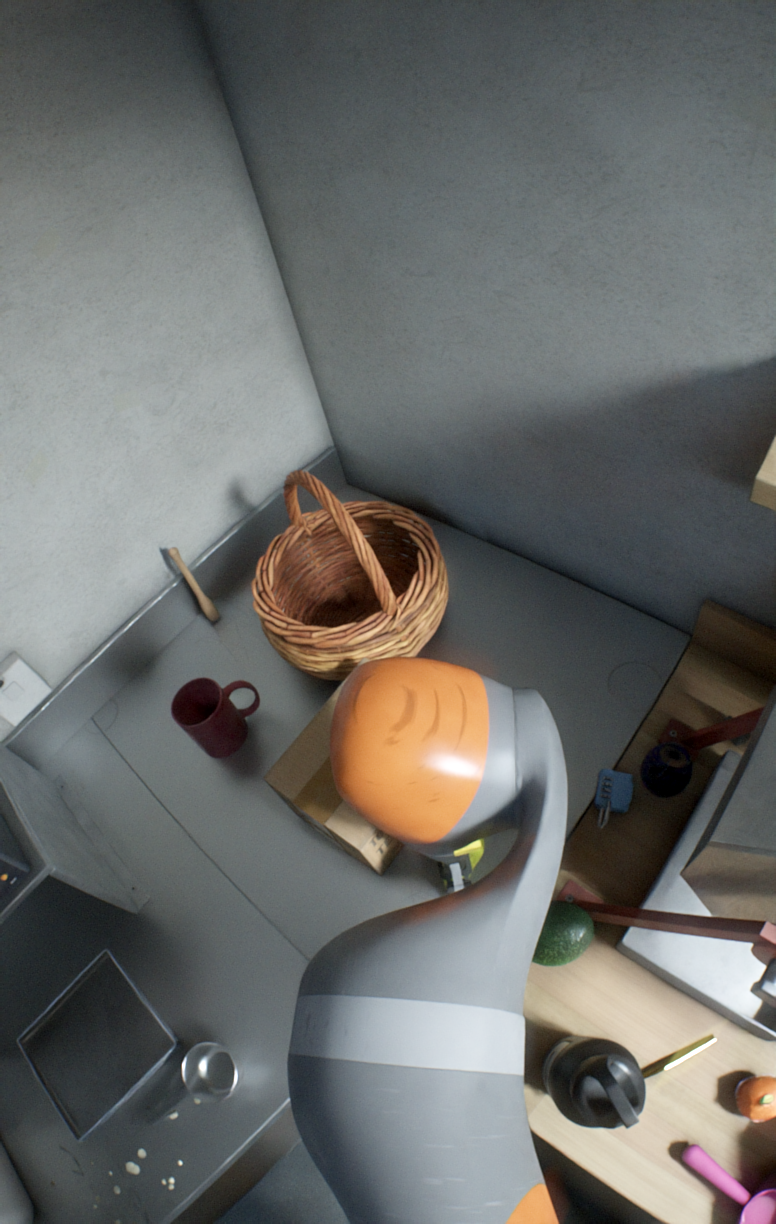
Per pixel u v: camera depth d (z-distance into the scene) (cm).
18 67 44.1
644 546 76.2
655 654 79.0
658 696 75.5
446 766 35.4
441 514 105.2
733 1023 48.5
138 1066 57.5
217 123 65.2
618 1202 91.1
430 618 80.3
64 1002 63.7
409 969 26.8
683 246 44.8
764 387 48.9
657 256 47.3
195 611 102.7
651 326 53.3
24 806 64.6
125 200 62.6
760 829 33.6
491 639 87.0
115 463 80.6
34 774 80.5
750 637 69.7
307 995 28.5
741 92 31.2
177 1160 50.0
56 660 86.5
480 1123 21.9
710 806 63.7
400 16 42.5
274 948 65.2
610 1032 51.6
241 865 72.9
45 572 79.2
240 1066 54.5
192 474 91.9
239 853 74.1
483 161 51.2
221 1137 51.4
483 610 90.7
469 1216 18.1
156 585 96.0
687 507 66.4
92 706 93.4
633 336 55.7
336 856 71.3
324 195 68.0
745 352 47.9
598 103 39.4
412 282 70.6
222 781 81.5
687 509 66.6
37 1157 50.7
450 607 92.4
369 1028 25.0
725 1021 48.9
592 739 73.6
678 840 60.5
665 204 42.9
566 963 53.5
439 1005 25.5
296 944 65.1
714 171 37.7
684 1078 46.5
